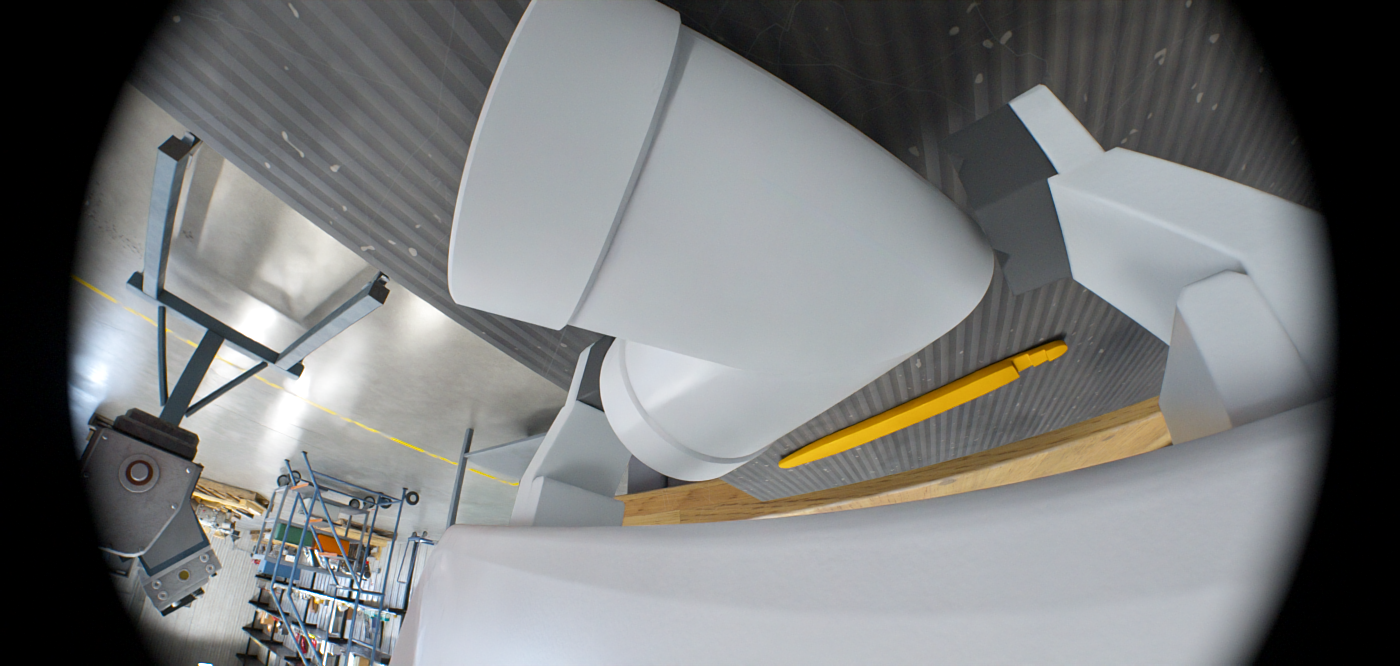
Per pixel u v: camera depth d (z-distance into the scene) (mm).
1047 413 175
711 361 54
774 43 52
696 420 67
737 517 319
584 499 87
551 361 116
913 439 185
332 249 1152
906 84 57
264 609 7536
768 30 51
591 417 93
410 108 55
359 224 72
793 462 187
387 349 1636
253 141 53
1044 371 138
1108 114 56
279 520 2918
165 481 630
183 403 1053
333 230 72
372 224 72
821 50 53
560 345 110
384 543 5869
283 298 1312
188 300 1247
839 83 57
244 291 1253
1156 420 213
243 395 1960
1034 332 115
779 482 226
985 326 111
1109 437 228
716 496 336
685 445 73
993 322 110
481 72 52
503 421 2258
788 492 246
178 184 730
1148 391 167
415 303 1407
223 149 52
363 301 1152
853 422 162
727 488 336
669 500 354
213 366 1679
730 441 69
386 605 6112
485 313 98
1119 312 108
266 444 2661
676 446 73
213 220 969
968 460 260
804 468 208
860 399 145
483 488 3415
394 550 6742
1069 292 99
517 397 2027
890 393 143
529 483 87
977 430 183
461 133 60
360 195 66
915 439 185
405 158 62
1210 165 61
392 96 53
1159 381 158
